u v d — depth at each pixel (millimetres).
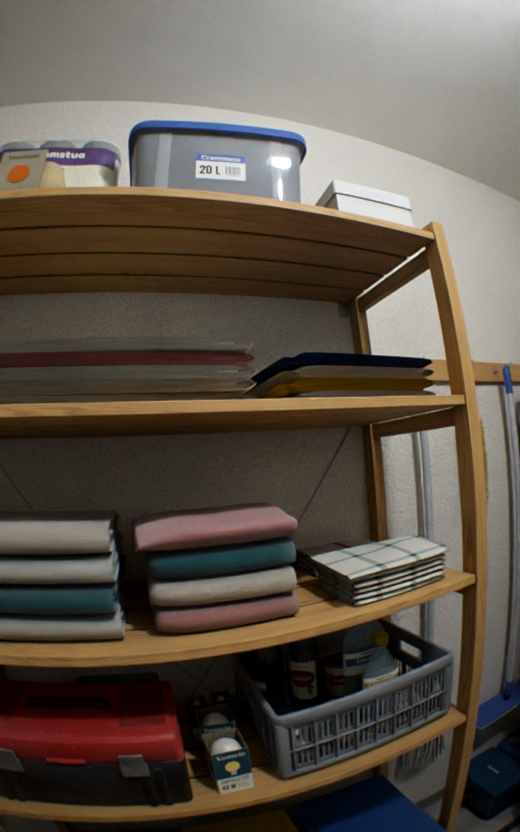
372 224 705
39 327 826
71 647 443
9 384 496
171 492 881
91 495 816
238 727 682
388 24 760
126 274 825
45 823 531
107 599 475
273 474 973
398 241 771
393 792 730
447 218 1373
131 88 939
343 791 770
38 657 398
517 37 709
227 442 946
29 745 368
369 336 1082
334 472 1030
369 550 725
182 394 593
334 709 550
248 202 618
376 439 1036
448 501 1149
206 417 595
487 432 1253
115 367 556
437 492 1138
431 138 1266
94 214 580
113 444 853
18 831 478
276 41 835
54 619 457
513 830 645
